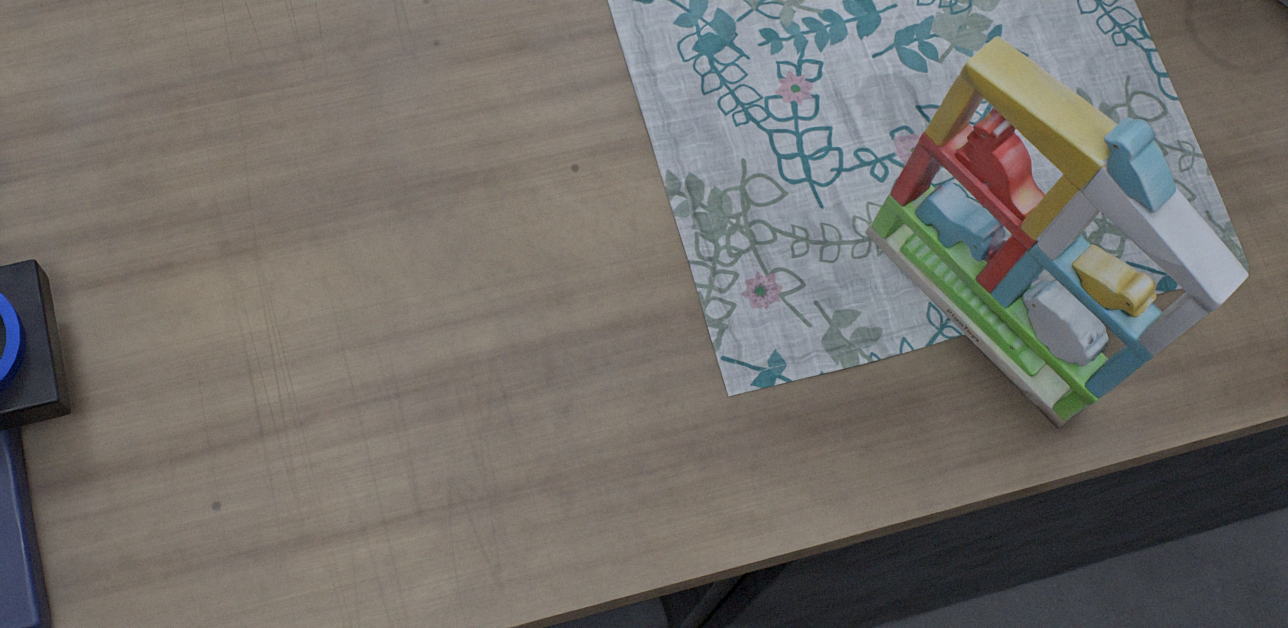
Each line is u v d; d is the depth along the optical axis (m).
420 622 0.727
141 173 0.786
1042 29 0.858
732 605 1.105
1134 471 0.939
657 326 0.784
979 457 0.776
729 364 0.780
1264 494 1.388
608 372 0.774
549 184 0.804
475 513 0.746
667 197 0.807
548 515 0.748
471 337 0.774
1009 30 0.856
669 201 0.806
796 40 0.842
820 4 0.851
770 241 0.803
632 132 0.817
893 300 0.799
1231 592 1.717
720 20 0.842
